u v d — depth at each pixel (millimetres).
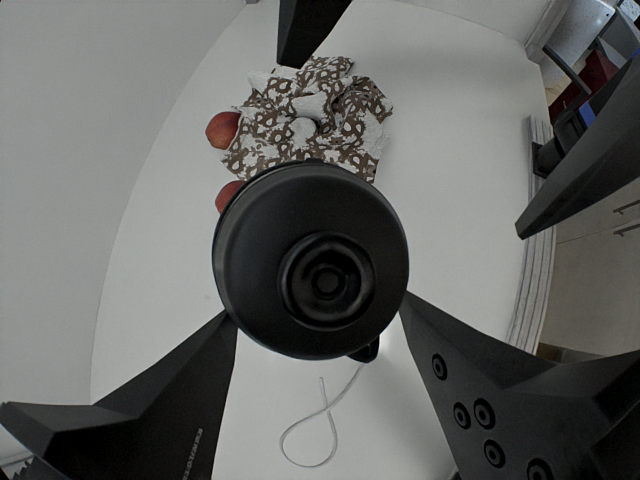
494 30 477
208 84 492
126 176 430
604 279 584
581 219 785
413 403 343
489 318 358
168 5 338
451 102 437
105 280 424
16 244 215
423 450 323
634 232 471
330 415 345
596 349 519
